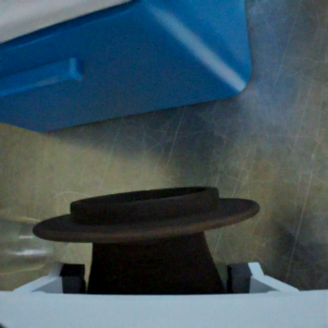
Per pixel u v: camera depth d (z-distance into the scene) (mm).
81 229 200
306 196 390
